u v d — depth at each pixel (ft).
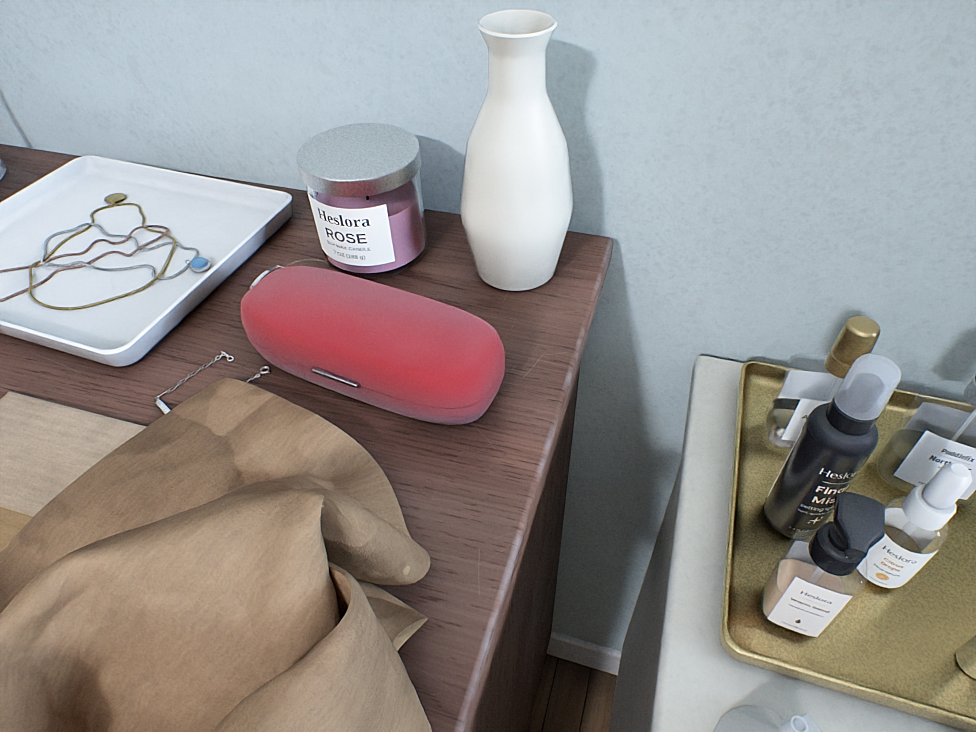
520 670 1.978
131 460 1.043
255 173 1.810
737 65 1.248
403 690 0.711
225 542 0.647
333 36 1.457
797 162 1.342
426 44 1.405
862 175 1.321
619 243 1.610
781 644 1.162
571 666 3.523
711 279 1.602
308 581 0.643
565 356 1.256
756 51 1.222
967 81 1.154
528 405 1.168
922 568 1.260
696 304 1.669
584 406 2.078
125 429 1.128
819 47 1.186
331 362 1.111
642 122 1.381
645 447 2.129
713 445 1.500
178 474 1.011
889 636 1.168
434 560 0.954
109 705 0.700
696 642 1.180
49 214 1.644
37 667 0.642
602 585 2.885
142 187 1.733
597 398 2.033
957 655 1.134
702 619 1.210
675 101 1.330
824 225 1.419
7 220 1.613
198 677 0.665
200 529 0.656
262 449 1.067
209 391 1.177
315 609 0.642
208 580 0.635
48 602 0.636
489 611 0.897
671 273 1.625
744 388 1.592
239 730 0.532
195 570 0.636
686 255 1.576
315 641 0.641
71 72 1.757
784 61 1.219
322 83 1.548
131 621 0.662
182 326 1.342
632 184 1.488
